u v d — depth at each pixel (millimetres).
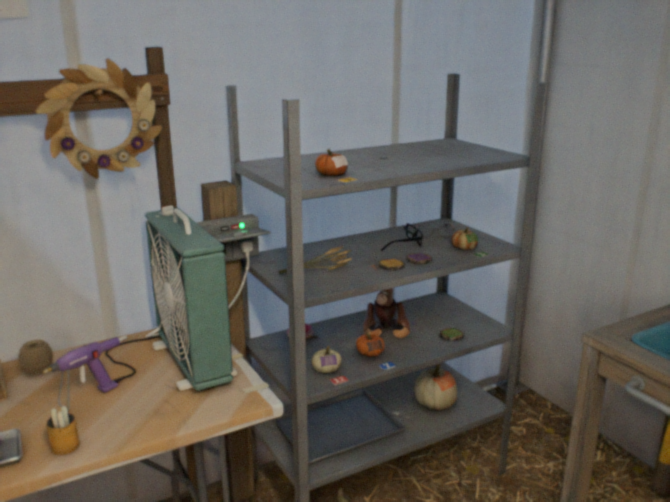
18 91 1689
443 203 2543
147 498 2339
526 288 2942
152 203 2028
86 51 1809
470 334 2300
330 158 1839
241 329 2175
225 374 1725
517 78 2612
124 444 1517
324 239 2390
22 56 1737
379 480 2485
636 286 2453
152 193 2019
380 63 2287
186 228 1687
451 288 2778
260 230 1968
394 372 2069
